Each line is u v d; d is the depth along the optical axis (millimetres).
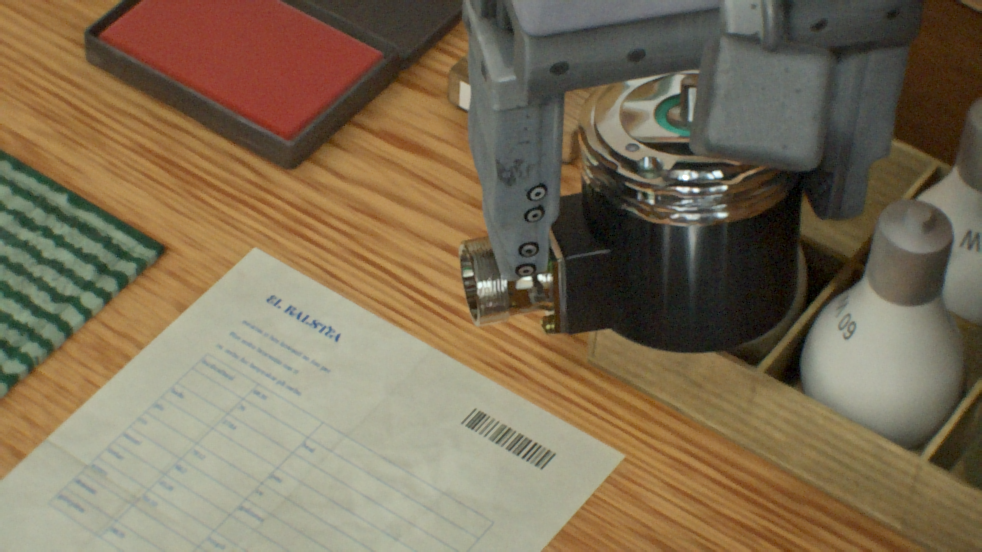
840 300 881
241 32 1031
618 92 659
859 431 866
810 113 485
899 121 997
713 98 485
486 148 614
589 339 926
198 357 928
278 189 990
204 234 972
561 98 592
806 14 572
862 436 866
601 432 913
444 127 1018
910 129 996
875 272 850
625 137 643
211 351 931
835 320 875
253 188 990
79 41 1044
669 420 918
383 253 969
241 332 938
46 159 996
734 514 890
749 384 886
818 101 485
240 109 1000
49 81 1027
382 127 1016
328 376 925
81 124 1010
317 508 883
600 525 884
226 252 966
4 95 1020
